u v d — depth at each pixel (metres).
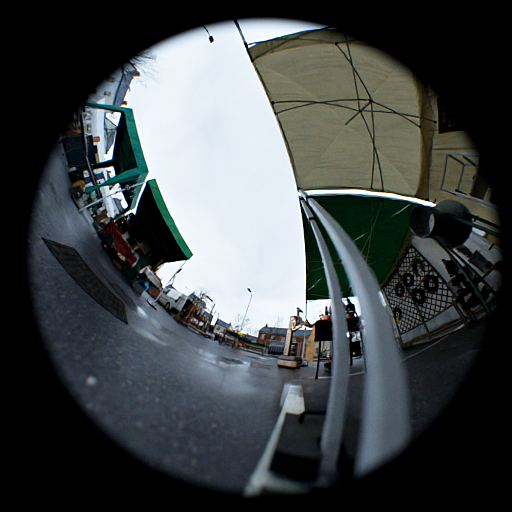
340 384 0.082
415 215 0.268
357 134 0.657
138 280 1.643
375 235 1.805
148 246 3.192
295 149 1.102
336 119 0.609
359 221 1.695
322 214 0.327
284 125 0.811
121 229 1.392
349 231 2.082
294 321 1.960
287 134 0.923
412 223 0.309
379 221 1.495
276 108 0.584
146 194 1.854
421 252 0.672
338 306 0.229
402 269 1.294
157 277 2.095
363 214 1.501
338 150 0.992
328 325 1.083
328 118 0.621
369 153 0.737
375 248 1.947
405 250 1.089
